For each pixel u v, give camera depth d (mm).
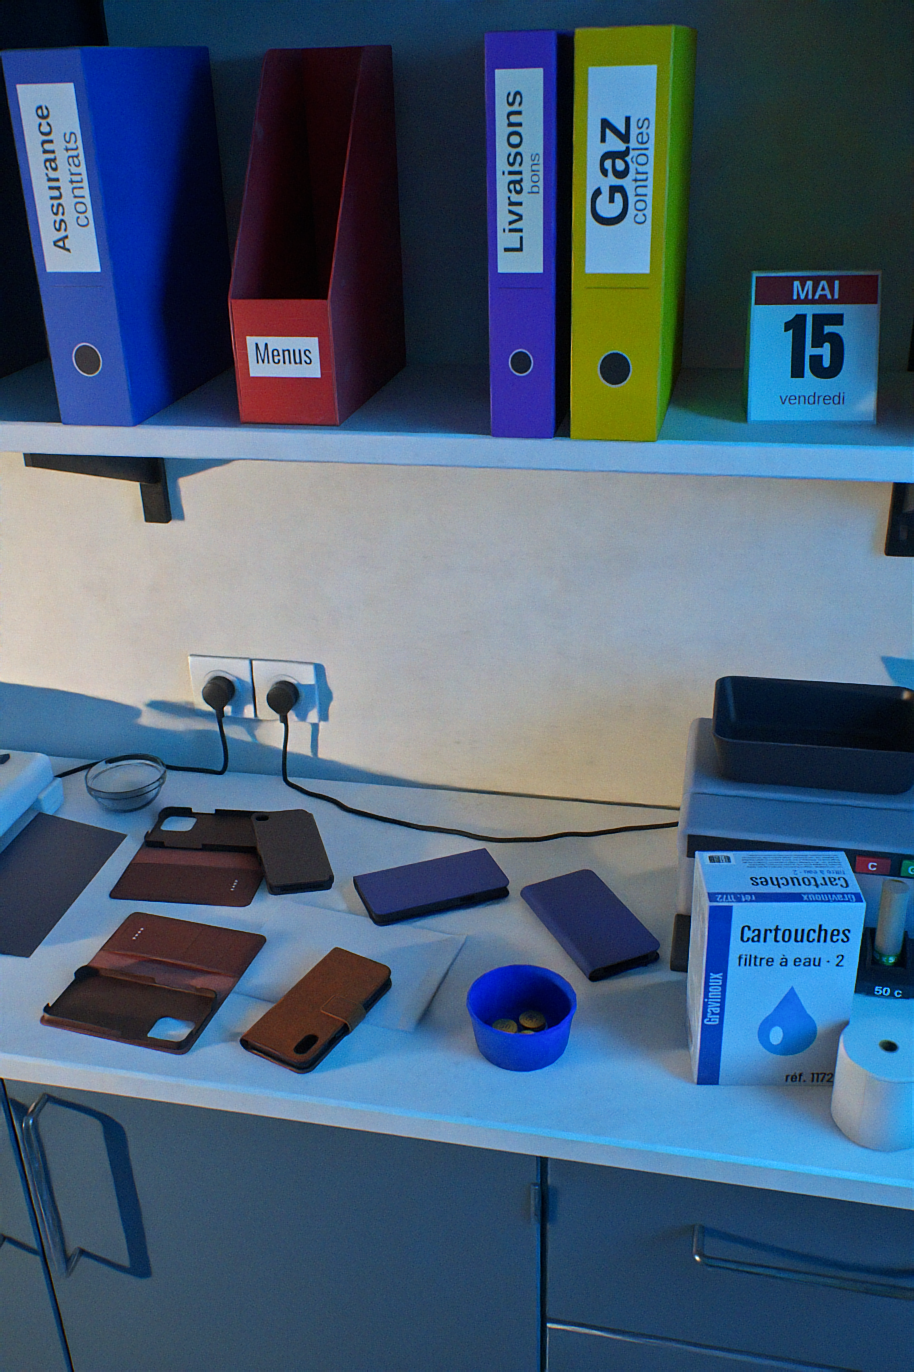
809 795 1271
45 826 1550
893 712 1362
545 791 1618
